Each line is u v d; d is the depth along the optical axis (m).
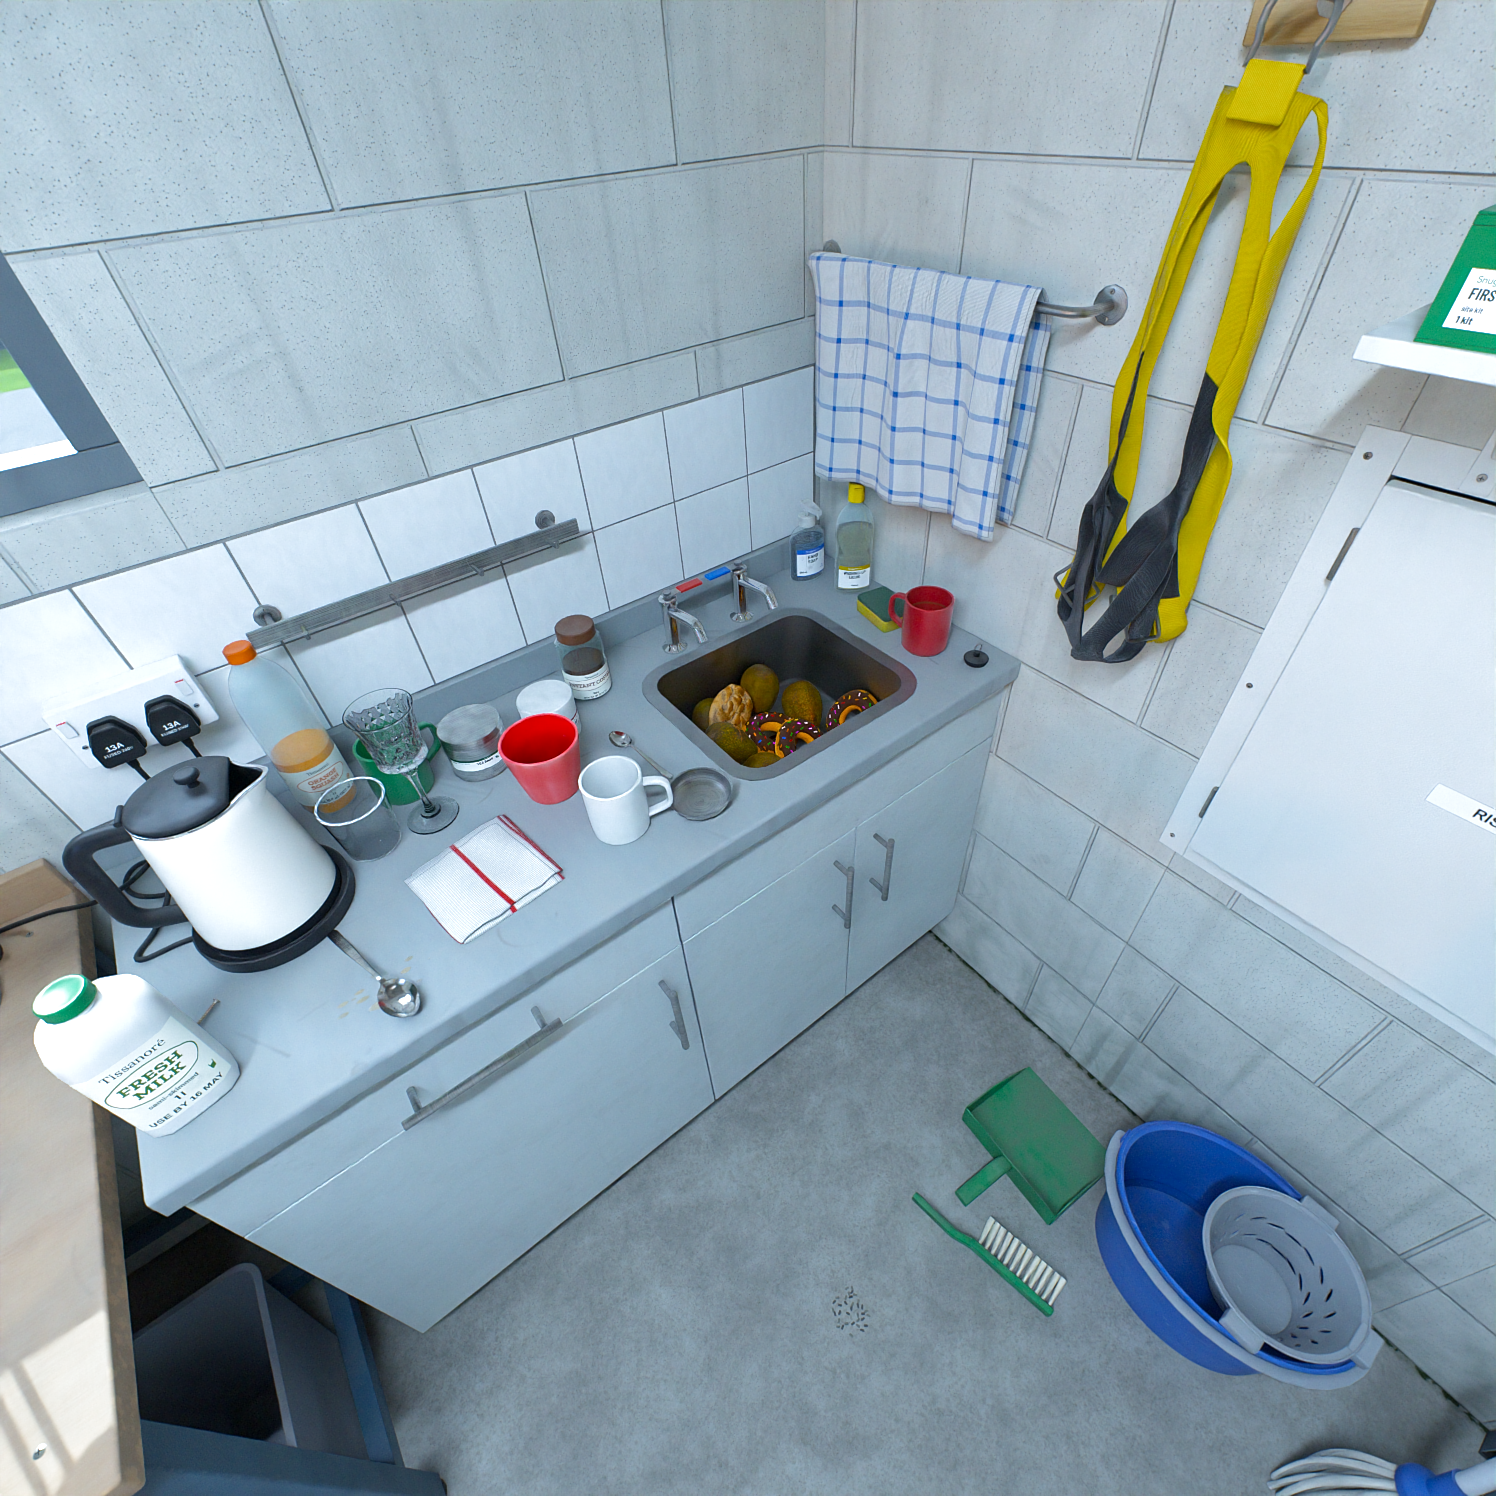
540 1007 0.951
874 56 0.985
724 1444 1.214
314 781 1.013
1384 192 0.662
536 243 0.945
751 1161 1.524
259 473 0.891
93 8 0.643
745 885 1.109
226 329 0.805
